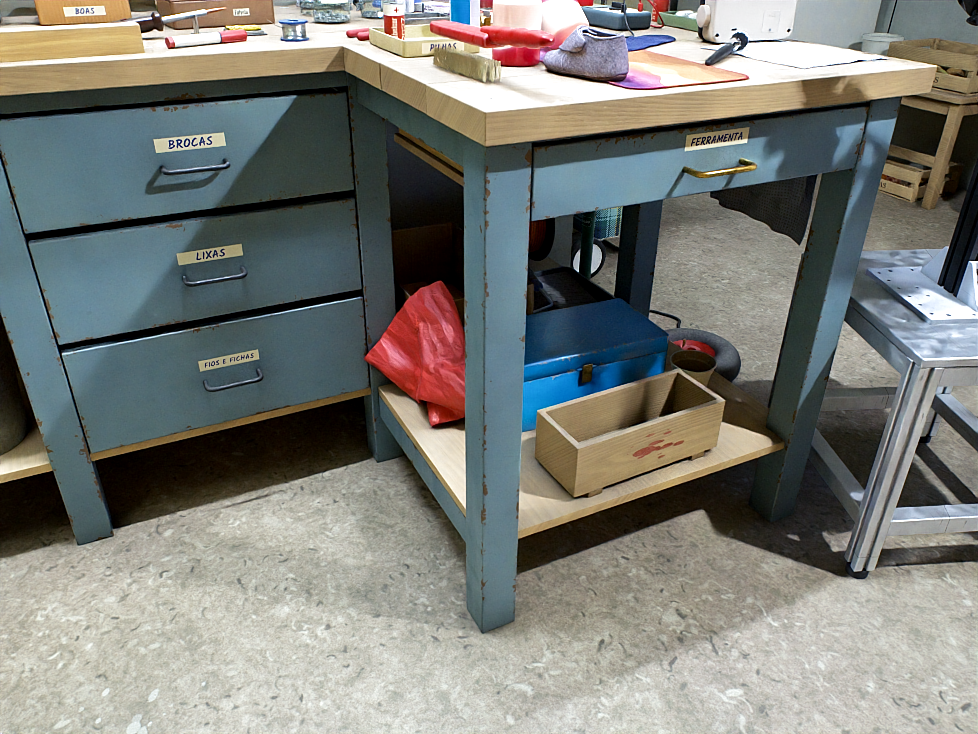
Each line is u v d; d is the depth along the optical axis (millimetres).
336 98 1369
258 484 1708
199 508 1638
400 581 1467
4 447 1462
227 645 1337
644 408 1519
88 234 1297
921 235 3048
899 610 1416
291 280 1486
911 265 1569
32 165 1212
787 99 1080
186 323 1854
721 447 1502
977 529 1444
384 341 1624
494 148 949
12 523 1594
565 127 945
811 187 1459
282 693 1257
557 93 980
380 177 1470
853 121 1198
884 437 1355
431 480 1482
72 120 1208
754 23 1330
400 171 2108
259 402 1573
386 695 1255
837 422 1933
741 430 1551
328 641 1346
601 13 1498
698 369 1660
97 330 1369
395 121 1240
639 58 1197
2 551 1525
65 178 1240
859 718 1227
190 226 1358
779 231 1539
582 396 1556
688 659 1320
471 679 1282
